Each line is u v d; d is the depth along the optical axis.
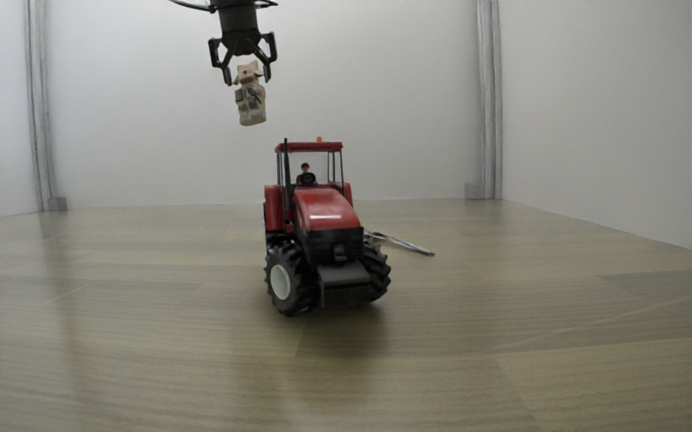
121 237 0.447
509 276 0.250
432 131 0.822
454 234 0.410
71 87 0.856
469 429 0.102
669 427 0.091
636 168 0.361
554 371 0.129
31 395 0.114
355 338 0.169
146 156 0.873
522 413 0.107
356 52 0.804
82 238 0.445
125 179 0.887
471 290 0.227
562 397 0.112
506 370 0.133
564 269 0.257
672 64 0.297
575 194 0.493
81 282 0.255
